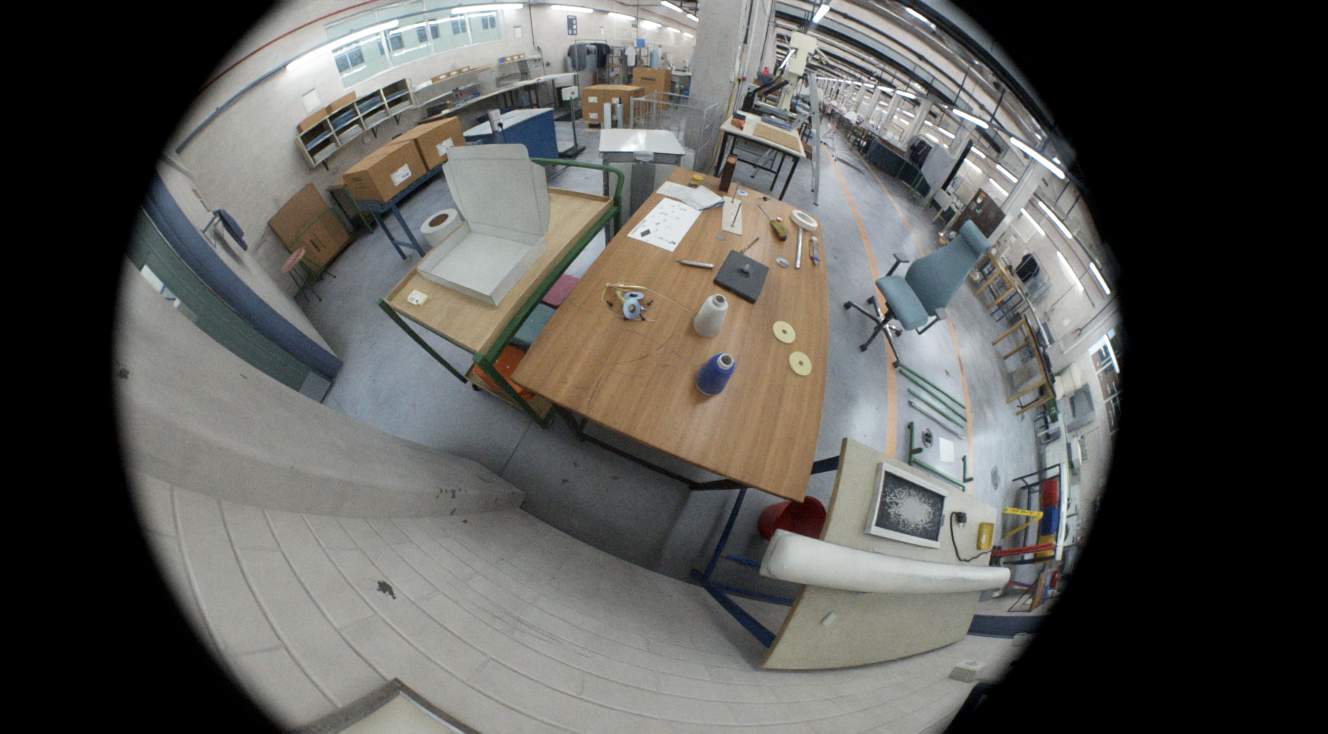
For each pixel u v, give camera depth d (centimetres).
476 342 68.3
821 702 14.3
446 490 59.9
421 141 121.8
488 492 84.4
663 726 13.9
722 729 12.6
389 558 28.6
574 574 68.5
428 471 63.7
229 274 47.5
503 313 72.4
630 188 125.0
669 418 55.5
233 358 18.5
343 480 28.7
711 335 62.9
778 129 172.2
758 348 62.9
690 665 32.2
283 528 14.6
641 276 72.7
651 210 87.8
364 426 57.4
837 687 17.6
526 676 19.2
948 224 271.5
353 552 23.1
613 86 294.8
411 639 15.7
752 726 12.3
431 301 75.3
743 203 93.4
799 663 28.2
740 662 34.5
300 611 7.3
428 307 74.2
